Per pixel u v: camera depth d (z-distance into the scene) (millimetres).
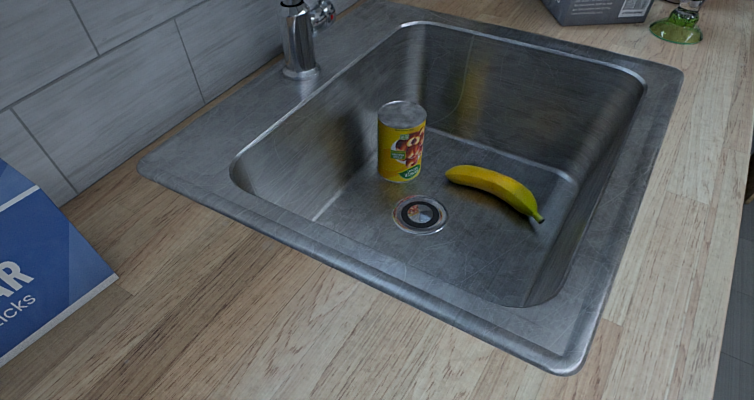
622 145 443
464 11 642
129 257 375
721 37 579
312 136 548
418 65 673
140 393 300
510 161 696
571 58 555
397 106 619
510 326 319
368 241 603
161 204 413
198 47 467
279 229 382
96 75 388
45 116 367
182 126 489
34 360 318
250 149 462
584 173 636
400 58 653
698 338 311
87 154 415
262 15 523
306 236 378
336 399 294
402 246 596
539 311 326
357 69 571
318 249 367
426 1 668
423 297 335
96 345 324
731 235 368
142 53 416
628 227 371
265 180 505
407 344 316
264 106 502
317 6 507
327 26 528
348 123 607
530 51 576
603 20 600
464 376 300
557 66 571
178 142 467
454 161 699
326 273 357
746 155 429
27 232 280
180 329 330
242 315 335
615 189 402
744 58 545
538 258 577
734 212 383
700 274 344
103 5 366
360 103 612
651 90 499
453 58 641
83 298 342
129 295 350
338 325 327
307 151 552
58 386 305
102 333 330
